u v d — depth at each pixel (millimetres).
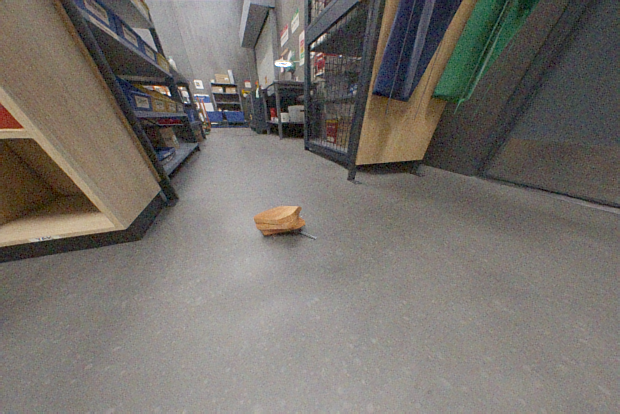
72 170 358
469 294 372
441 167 1251
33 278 402
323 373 257
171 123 1840
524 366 265
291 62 2436
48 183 584
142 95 802
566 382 250
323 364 266
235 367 262
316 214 669
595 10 670
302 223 541
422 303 354
